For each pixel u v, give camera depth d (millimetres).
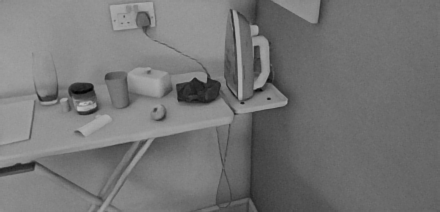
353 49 813
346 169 922
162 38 1271
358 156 862
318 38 946
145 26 1205
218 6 1278
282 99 1147
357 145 859
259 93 1193
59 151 890
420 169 676
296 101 1127
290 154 1239
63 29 1155
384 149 768
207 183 1670
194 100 1098
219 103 1077
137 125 972
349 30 816
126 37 1230
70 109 1056
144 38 1251
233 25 1044
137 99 1112
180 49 1311
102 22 1183
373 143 800
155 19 1231
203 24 1293
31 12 1101
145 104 1081
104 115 1000
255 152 1601
